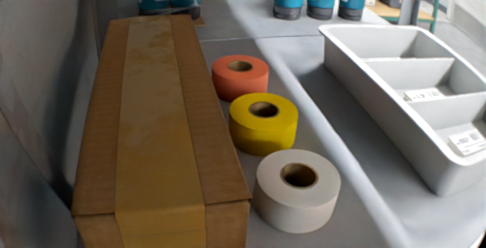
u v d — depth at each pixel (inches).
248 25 24.14
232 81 15.47
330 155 13.37
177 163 8.61
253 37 22.42
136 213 7.30
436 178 11.41
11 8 8.01
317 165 11.12
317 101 16.49
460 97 14.09
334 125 14.98
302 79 18.16
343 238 10.16
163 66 12.70
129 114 10.20
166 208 7.45
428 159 11.83
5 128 7.66
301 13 26.96
